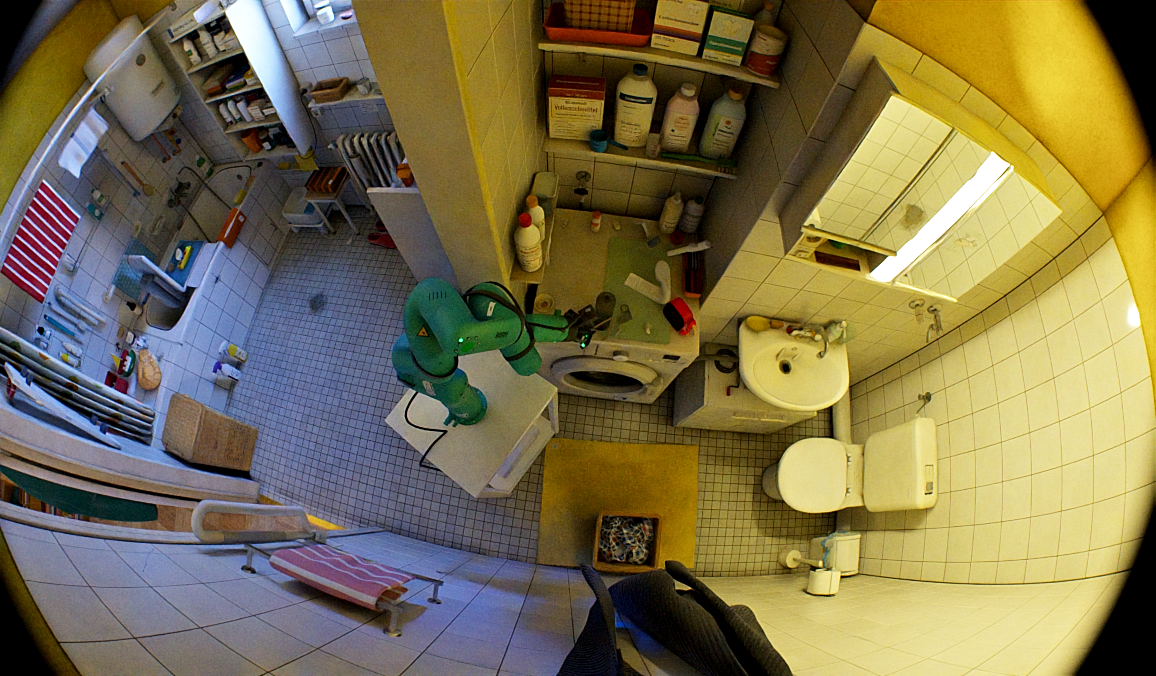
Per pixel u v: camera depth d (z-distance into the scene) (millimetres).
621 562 1846
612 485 2018
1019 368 831
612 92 1153
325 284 2467
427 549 1704
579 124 1122
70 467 639
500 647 720
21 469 370
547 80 1141
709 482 2022
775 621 960
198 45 1194
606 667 604
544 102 1217
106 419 1171
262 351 2280
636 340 1416
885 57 473
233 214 2017
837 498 1562
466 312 770
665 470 2045
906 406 1523
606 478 2031
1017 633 285
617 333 1421
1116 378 336
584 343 1208
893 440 1413
